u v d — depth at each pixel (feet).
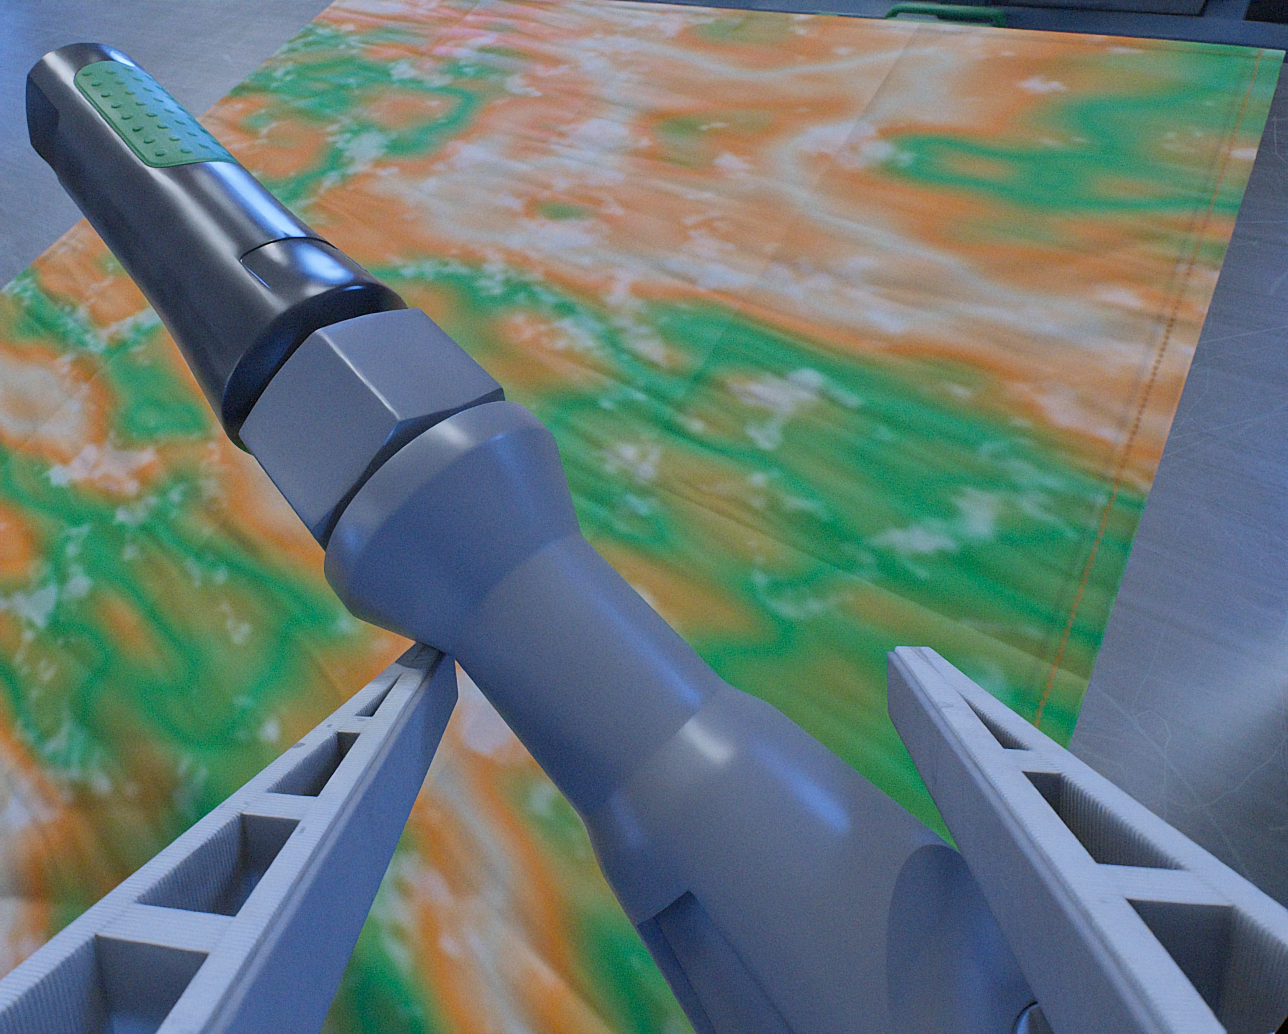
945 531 0.574
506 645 0.304
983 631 0.527
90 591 0.770
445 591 0.314
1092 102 0.783
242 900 0.237
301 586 0.704
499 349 0.809
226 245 0.409
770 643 0.562
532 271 0.865
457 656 0.329
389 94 1.191
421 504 0.311
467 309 0.858
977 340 0.660
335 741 0.281
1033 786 0.215
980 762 0.228
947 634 0.532
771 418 0.671
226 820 0.233
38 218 1.287
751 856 0.244
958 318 0.678
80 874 0.603
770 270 0.770
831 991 0.222
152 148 0.465
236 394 0.380
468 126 1.076
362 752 0.265
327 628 0.672
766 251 0.786
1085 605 0.519
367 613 0.341
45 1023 0.180
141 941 0.189
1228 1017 0.169
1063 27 3.824
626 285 0.813
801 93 0.919
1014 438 0.600
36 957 0.186
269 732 0.629
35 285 1.151
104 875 0.597
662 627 0.310
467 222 0.949
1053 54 0.840
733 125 0.919
